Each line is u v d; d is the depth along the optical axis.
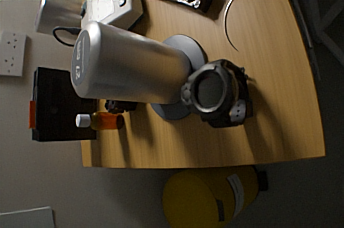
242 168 0.858
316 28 0.575
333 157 0.673
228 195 0.678
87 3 0.420
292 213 0.781
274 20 0.210
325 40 0.599
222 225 0.632
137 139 0.392
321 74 0.719
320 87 0.723
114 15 0.370
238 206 0.722
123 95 0.234
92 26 0.196
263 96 0.223
